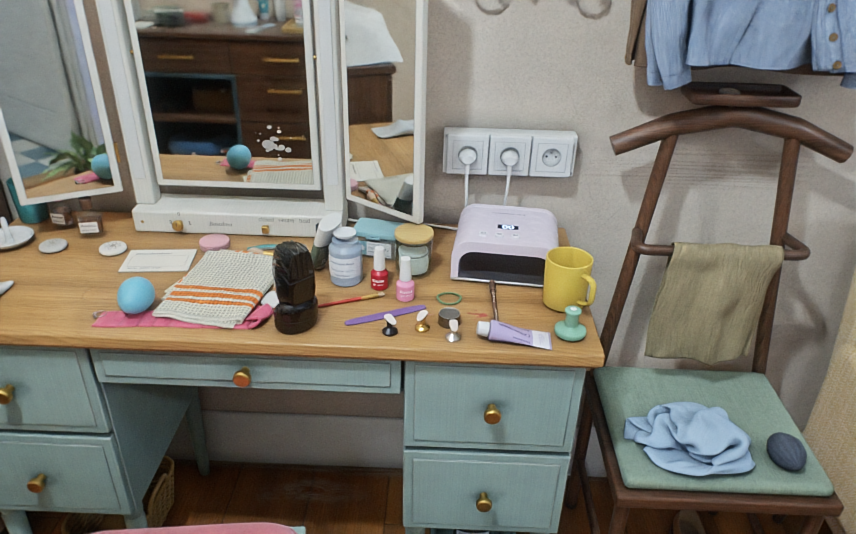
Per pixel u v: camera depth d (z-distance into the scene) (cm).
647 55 119.1
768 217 151.7
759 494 129.3
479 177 149.3
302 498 182.0
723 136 142.9
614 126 142.6
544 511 133.0
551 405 119.7
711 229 153.6
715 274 135.8
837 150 131.8
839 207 149.9
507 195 143.7
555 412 120.4
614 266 159.2
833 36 114.3
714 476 128.9
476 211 137.7
